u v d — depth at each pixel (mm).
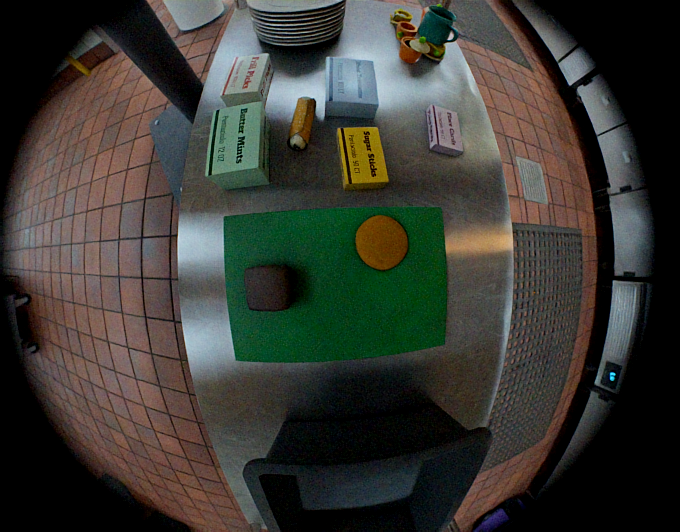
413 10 337
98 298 557
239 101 282
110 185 572
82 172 566
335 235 298
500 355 313
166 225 577
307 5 225
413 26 292
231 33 318
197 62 598
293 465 171
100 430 522
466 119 325
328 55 321
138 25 160
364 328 295
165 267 573
